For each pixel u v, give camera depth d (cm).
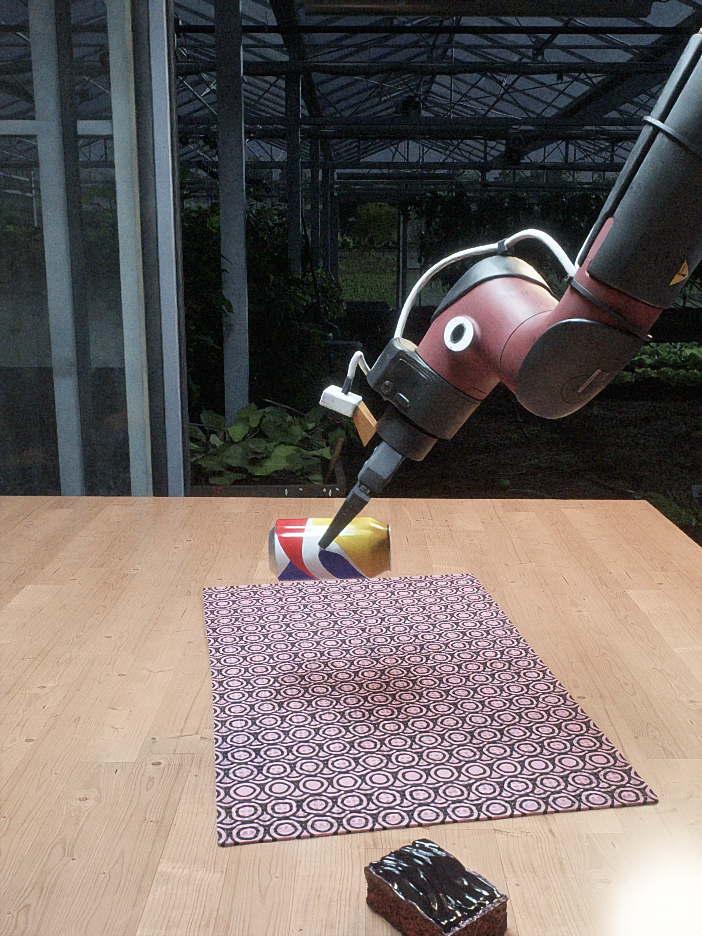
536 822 76.8
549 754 86.8
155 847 73.3
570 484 491.1
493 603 124.6
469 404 88.0
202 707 96.2
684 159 65.6
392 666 105.3
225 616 119.7
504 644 111.4
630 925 65.0
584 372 73.9
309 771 83.7
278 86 1066.3
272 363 449.7
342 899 67.5
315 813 77.4
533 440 607.8
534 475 511.7
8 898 67.4
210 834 75.0
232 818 76.7
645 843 74.1
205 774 83.7
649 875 70.3
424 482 494.9
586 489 481.2
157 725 92.4
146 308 204.6
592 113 1371.4
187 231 357.0
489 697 98.0
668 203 66.9
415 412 87.8
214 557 144.1
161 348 206.7
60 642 112.1
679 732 91.5
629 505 175.5
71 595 127.7
